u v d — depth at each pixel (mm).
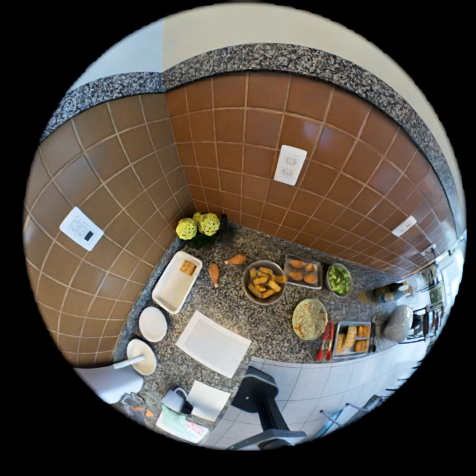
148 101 149
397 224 213
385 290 328
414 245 188
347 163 207
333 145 194
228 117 230
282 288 456
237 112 214
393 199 180
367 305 378
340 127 153
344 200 287
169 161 351
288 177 312
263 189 390
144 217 326
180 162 407
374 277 486
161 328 306
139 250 329
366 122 108
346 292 412
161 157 309
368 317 328
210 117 238
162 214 412
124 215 245
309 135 204
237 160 334
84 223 117
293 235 523
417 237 161
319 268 542
